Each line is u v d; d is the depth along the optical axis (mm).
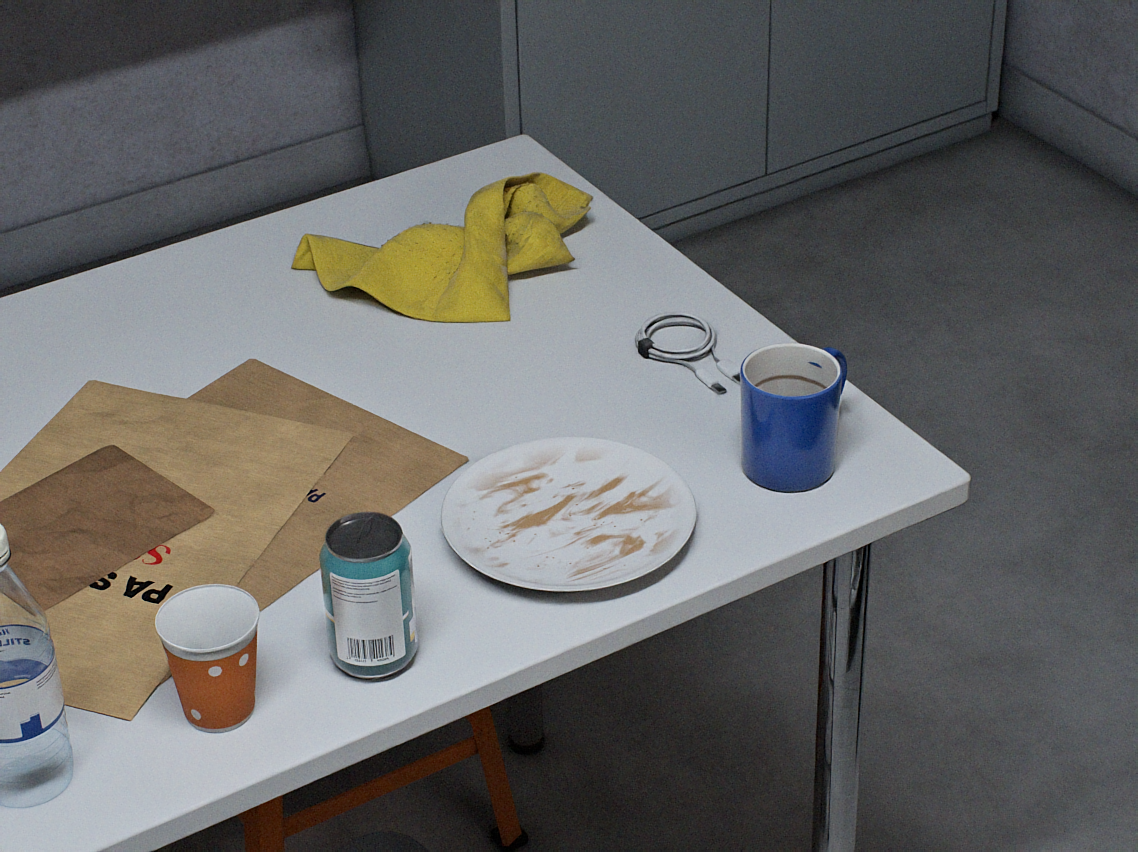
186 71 3660
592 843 2702
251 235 2335
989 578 3058
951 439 3299
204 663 1719
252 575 1913
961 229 3741
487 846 2702
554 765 2803
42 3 3485
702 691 2899
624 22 3465
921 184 3855
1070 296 3581
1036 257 3670
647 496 1970
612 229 2329
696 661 2943
